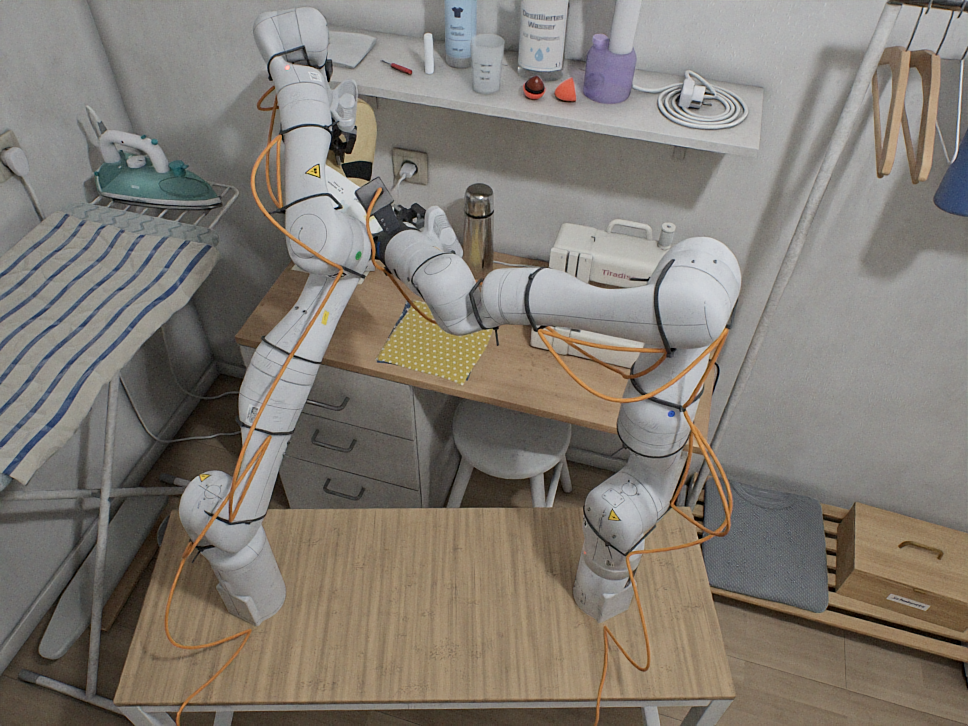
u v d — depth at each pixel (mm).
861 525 1880
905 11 1210
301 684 1198
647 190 1577
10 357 1339
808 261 1584
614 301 793
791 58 1311
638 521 1057
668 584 1323
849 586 1854
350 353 1576
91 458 2008
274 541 1373
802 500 2051
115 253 1543
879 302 1603
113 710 1773
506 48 1450
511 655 1234
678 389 885
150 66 1731
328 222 979
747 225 1566
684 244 794
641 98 1325
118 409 2073
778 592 1863
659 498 1073
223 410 2424
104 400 2008
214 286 2232
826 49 1284
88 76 1708
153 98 1795
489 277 910
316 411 1721
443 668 1218
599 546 1126
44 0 1550
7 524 1769
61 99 1648
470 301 950
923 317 1597
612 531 1068
